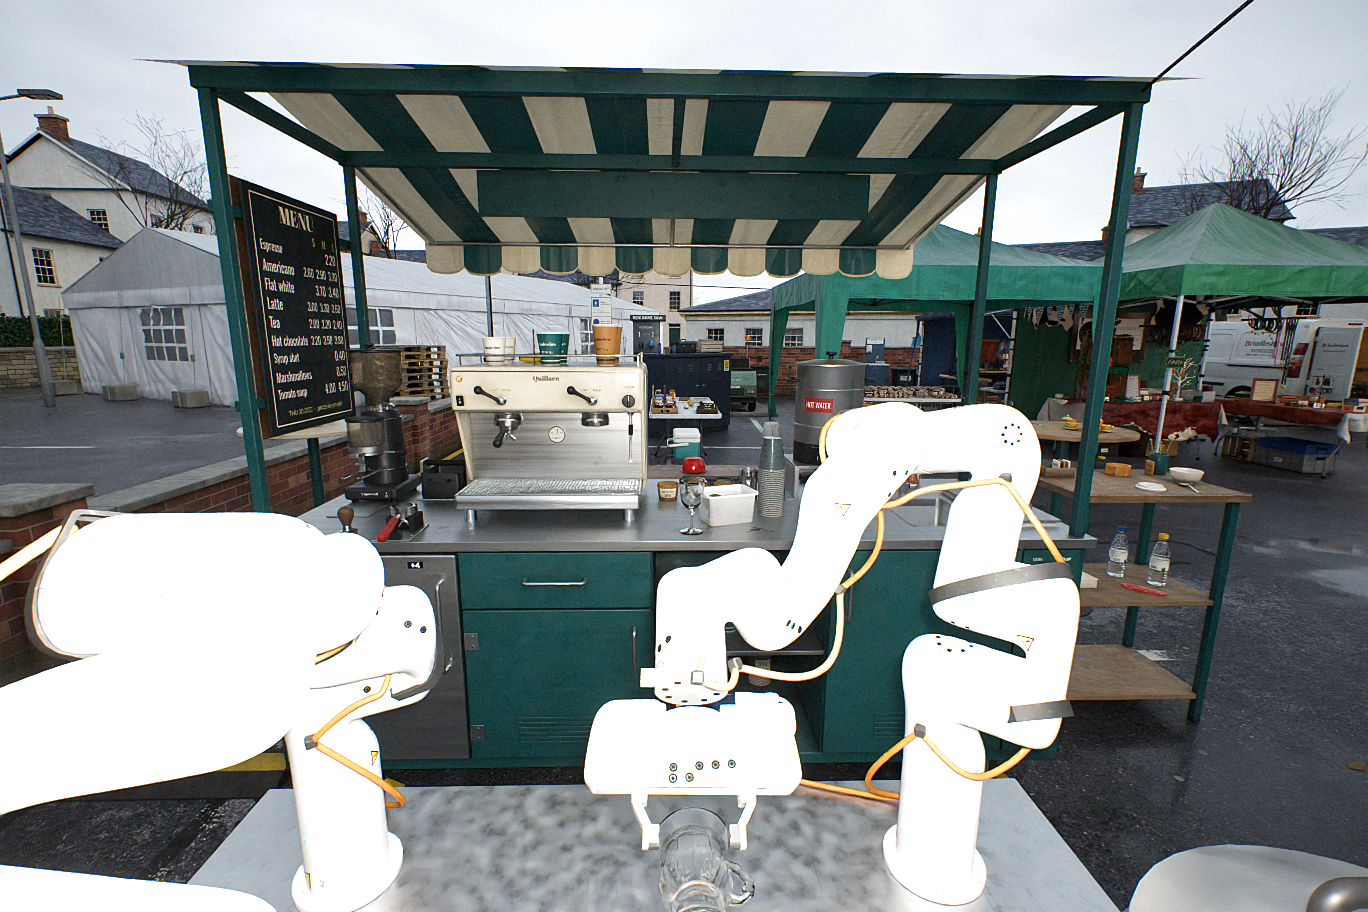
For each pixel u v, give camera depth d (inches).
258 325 72.00
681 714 23.24
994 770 28.72
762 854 32.56
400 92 63.94
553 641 74.68
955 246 280.04
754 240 127.83
